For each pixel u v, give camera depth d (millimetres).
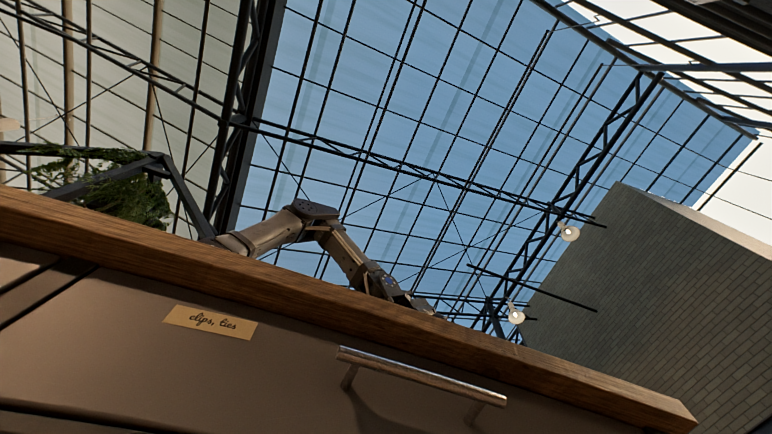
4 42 5698
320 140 4892
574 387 405
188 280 338
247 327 324
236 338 310
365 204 5955
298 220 698
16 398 224
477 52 5219
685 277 5610
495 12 5008
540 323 8410
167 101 5014
